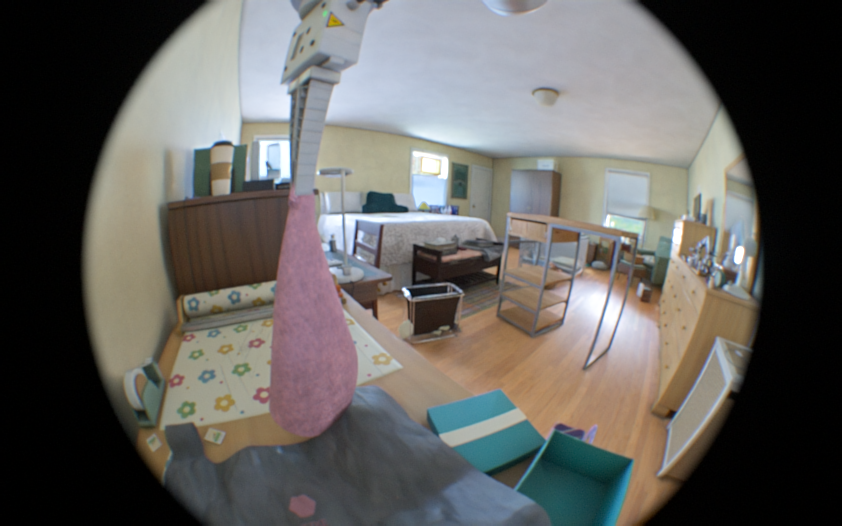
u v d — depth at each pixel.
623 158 3.629
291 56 0.155
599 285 3.176
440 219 3.126
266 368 0.350
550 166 4.769
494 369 1.482
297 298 0.207
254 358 0.369
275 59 1.372
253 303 0.545
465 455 0.212
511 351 1.679
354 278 0.885
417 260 2.651
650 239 3.535
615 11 0.517
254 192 0.577
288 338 0.205
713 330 0.563
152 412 0.145
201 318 0.457
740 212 0.581
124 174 0.190
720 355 0.421
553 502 0.144
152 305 0.328
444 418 0.269
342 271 0.890
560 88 1.852
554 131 3.295
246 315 0.490
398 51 1.575
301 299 0.209
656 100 1.247
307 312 0.213
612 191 4.094
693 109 0.952
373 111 3.159
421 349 1.713
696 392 0.528
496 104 2.668
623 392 1.069
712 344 0.557
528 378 1.367
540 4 0.154
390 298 2.614
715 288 0.594
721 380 0.338
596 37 0.867
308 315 0.214
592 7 0.589
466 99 2.628
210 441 0.173
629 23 0.548
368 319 0.570
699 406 0.432
